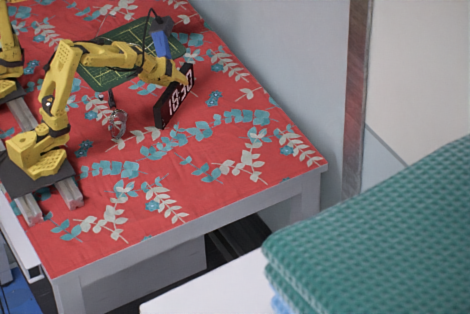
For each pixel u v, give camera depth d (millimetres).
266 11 2427
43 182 2187
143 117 2363
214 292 1345
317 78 2334
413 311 1124
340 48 2192
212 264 2939
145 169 2252
